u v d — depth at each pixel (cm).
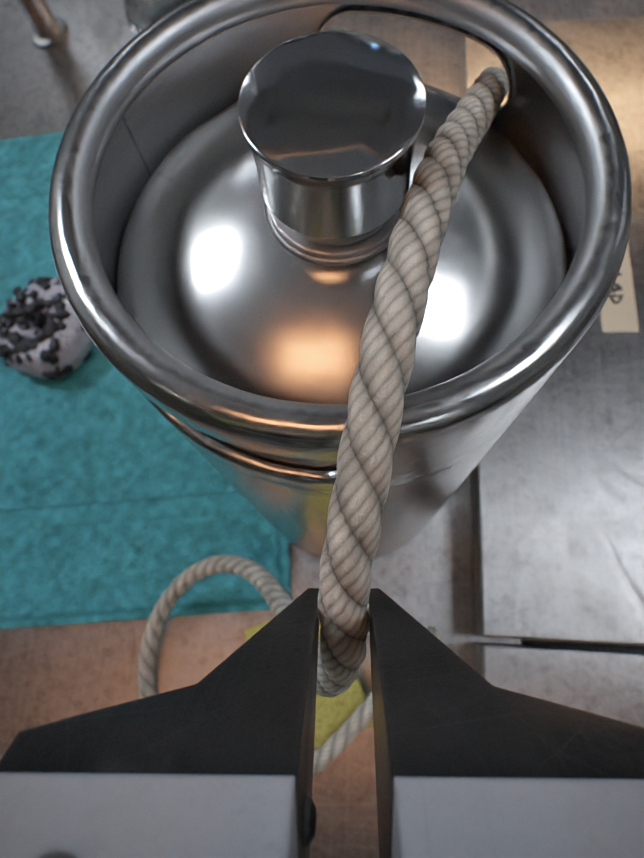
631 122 44.8
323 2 15.8
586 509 36.3
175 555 40.5
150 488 42.1
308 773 8.9
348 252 14.0
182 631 39.3
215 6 15.2
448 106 17.1
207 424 11.8
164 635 39.3
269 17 16.8
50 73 56.2
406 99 11.7
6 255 49.5
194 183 15.9
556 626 34.3
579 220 16.2
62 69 56.3
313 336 14.1
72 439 43.8
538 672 33.7
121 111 14.7
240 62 17.7
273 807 6.3
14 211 50.9
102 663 39.1
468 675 9.0
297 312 14.2
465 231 14.8
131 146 17.0
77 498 42.3
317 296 14.2
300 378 14.2
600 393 38.5
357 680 35.3
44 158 52.5
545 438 37.8
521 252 15.2
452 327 14.3
